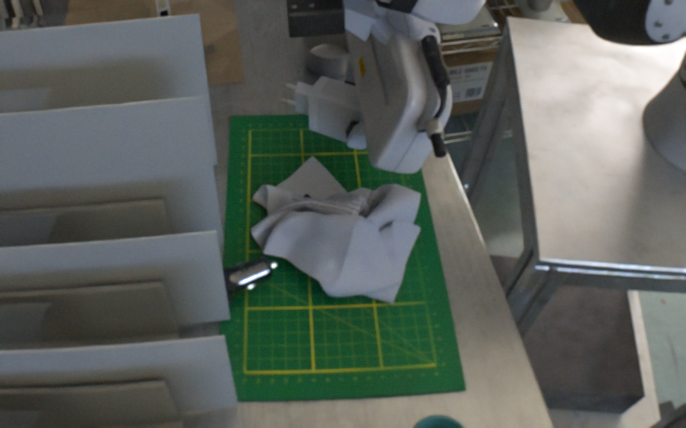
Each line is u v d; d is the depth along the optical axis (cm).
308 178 54.0
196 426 38.3
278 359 41.8
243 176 54.9
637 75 76.1
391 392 39.5
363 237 44.7
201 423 38.4
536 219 60.5
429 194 53.0
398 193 46.7
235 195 53.3
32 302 38.3
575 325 101.0
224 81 64.8
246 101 62.6
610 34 35.6
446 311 44.1
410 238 46.3
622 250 56.7
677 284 56.1
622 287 58.0
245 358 41.9
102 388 33.0
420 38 46.2
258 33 70.9
